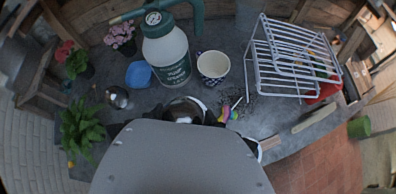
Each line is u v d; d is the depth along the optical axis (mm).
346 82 512
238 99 416
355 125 1083
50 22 207
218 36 515
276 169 1111
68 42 267
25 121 231
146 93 413
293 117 399
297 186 1022
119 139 65
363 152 1087
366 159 1027
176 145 71
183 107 180
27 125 244
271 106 412
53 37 304
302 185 1021
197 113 187
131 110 389
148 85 397
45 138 387
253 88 433
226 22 554
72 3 241
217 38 510
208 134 97
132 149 58
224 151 76
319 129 383
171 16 233
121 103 370
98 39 476
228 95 421
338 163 1079
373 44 411
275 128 385
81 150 224
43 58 253
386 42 510
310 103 402
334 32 650
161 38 246
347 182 942
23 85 161
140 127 85
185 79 399
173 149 66
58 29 262
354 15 483
